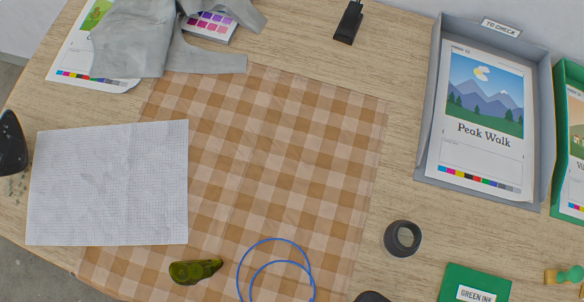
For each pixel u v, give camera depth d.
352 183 0.624
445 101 0.683
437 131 0.659
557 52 0.720
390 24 0.749
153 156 0.625
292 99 0.675
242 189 0.612
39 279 1.331
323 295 0.557
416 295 0.561
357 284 0.566
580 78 0.713
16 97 0.658
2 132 0.554
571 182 0.635
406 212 0.610
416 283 0.568
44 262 1.359
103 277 0.547
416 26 0.751
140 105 0.660
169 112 0.657
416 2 0.749
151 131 0.642
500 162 0.642
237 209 0.600
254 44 0.716
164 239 0.576
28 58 1.583
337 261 0.577
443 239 0.595
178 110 0.659
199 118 0.655
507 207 0.618
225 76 0.687
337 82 0.693
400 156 0.645
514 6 0.663
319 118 0.664
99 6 0.742
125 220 0.581
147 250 0.569
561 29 0.660
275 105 0.669
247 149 0.637
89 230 0.574
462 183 0.626
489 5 0.686
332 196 0.614
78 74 0.680
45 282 1.329
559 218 0.609
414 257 0.583
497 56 0.731
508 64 0.724
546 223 0.609
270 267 0.570
